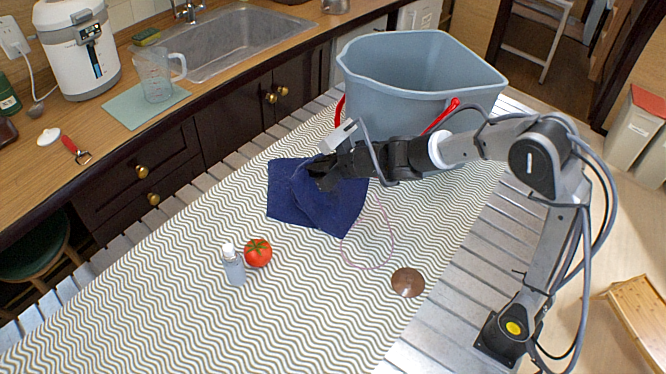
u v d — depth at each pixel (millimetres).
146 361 546
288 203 808
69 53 785
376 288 684
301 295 666
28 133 801
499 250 756
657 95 1992
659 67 1896
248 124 1217
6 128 807
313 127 1016
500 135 412
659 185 2001
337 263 719
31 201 639
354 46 842
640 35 1867
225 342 590
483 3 2483
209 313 626
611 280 1539
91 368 517
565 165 393
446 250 752
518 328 495
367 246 751
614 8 2963
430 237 774
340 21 1318
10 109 843
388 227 788
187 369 547
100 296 619
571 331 1359
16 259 808
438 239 771
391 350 600
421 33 914
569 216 378
